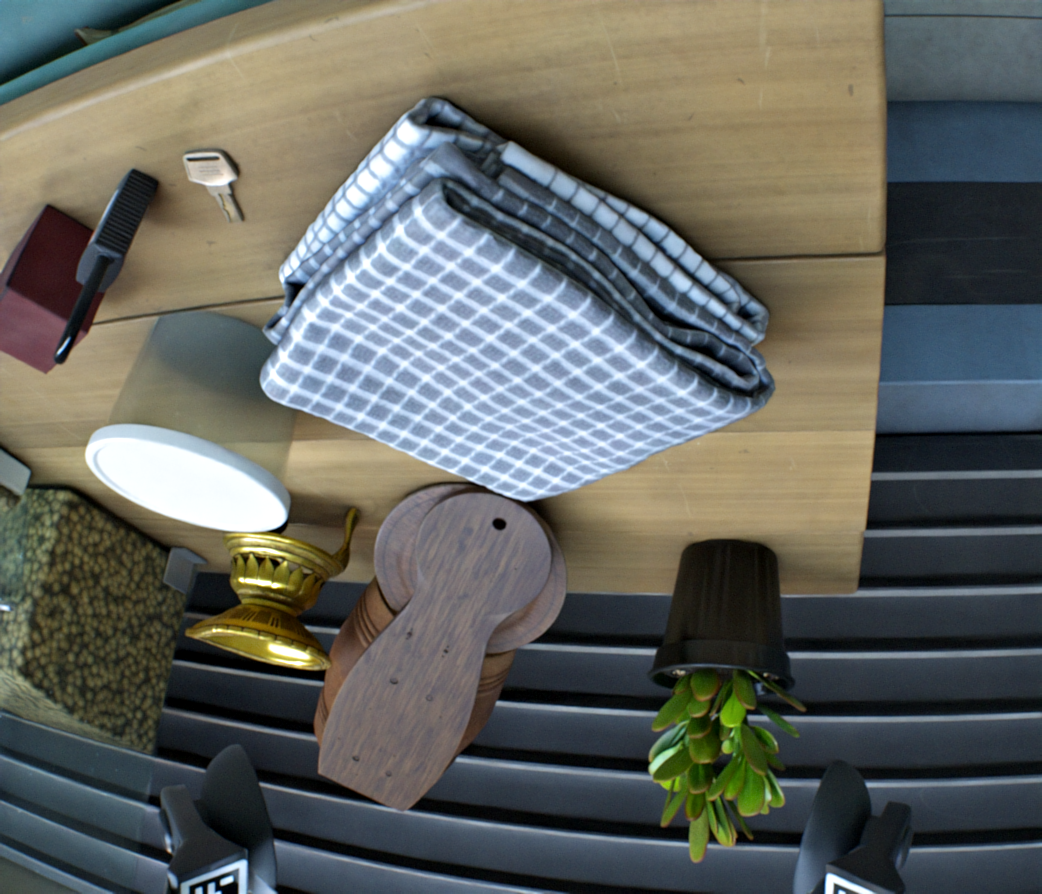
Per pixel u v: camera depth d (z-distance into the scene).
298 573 0.639
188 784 0.977
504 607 0.625
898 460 0.911
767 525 0.617
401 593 0.653
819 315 0.391
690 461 0.541
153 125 0.321
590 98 0.294
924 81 0.980
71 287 0.376
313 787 0.927
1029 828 0.711
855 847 0.196
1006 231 0.889
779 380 0.445
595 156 0.320
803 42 0.257
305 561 0.643
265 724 0.975
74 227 0.380
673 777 0.585
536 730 0.901
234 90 0.302
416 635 0.642
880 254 0.349
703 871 0.788
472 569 0.617
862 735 0.805
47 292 0.364
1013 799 0.729
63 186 0.359
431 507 0.619
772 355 0.426
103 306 0.454
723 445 0.517
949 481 0.896
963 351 0.840
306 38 0.278
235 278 0.419
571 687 0.915
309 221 0.373
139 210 0.344
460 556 0.614
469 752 0.900
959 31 0.897
